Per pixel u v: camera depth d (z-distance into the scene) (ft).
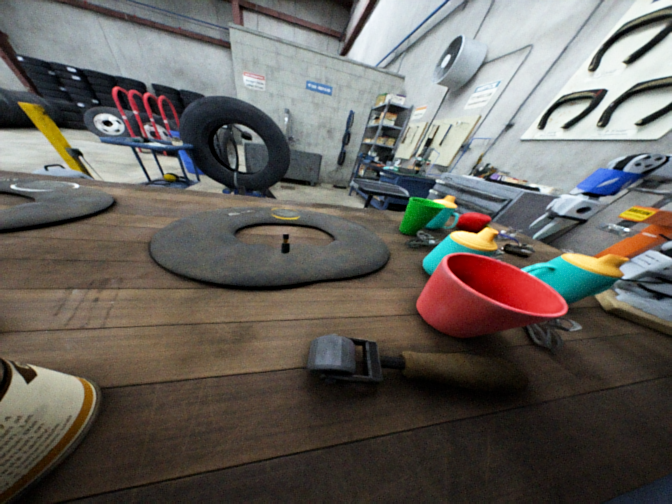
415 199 1.490
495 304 0.483
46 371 0.331
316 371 0.465
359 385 0.502
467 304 0.540
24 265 0.670
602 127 3.817
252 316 0.636
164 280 0.713
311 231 1.312
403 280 0.967
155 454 0.346
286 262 0.862
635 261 1.021
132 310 0.586
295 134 12.809
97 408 0.379
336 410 0.447
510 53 5.603
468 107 6.930
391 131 12.485
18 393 0.266
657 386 0.649
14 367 0.282
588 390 0.595
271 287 0.771
